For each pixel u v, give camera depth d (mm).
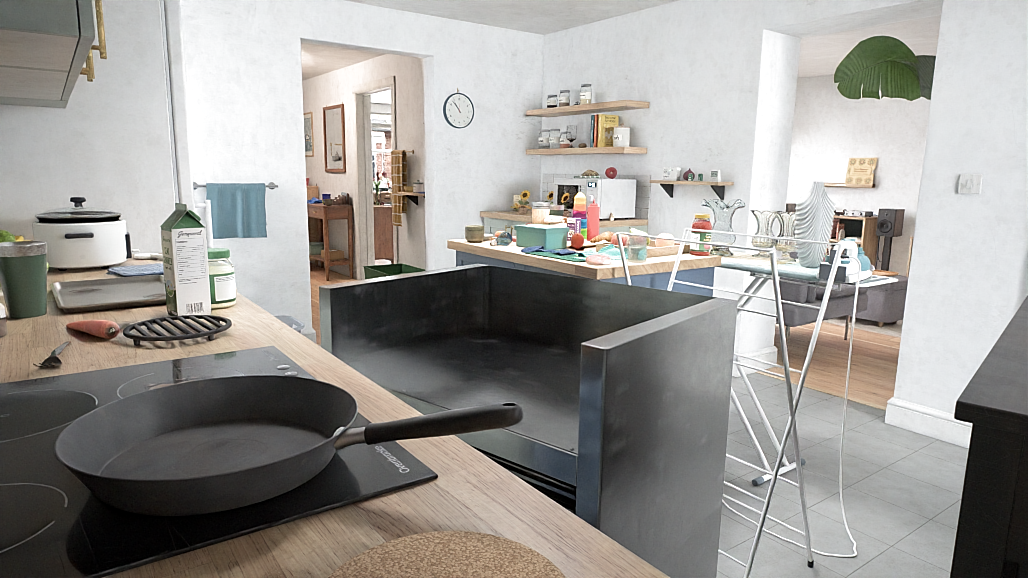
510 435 1324
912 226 6997
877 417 3341
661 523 1424
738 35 3762
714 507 1665
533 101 5220
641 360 1256
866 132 7297
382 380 1631
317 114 7809
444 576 482
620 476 1250
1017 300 2785
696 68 4020
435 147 4768
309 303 4390
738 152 3832
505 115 5083
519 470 1329
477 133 4959
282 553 530
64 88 1579
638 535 1343
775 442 2742
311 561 520
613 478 1229
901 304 5314
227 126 3925
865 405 3514
